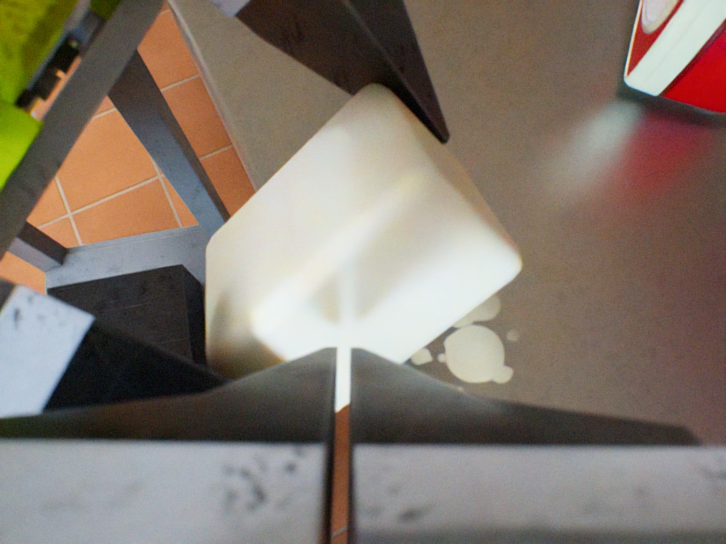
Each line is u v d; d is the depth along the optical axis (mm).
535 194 225
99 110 1263
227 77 240
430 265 119
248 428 61
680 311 211
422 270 120
